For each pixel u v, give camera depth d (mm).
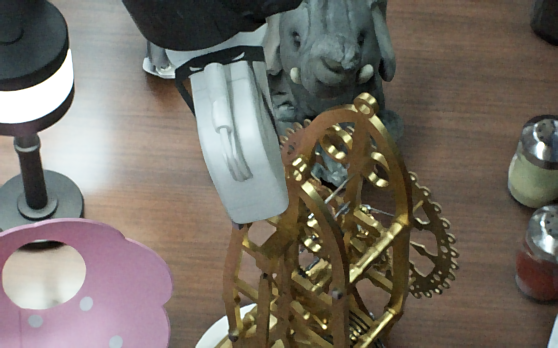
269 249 925
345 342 993
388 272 1087
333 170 1348
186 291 1284
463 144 1408
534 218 1244
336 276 937
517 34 1507
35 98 1121
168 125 1406
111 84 1436
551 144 1291
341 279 935
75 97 1423
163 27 729
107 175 1363
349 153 971
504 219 1351
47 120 1150
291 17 1237
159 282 1195
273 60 1277
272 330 1063
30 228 1139
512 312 1286
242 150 740
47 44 1114
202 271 1298
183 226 1329
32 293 1275
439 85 1456
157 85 1438
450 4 1531
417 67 1470
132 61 1457
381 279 1060
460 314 1282
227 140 723
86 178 1359
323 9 1217
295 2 739
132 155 1380
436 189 1370
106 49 1466
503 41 1499
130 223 1329
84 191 1350
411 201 966
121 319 1233
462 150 1403
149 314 1216
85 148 1383
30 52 1108
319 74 1142
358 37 1224
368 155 960
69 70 1149
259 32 784
